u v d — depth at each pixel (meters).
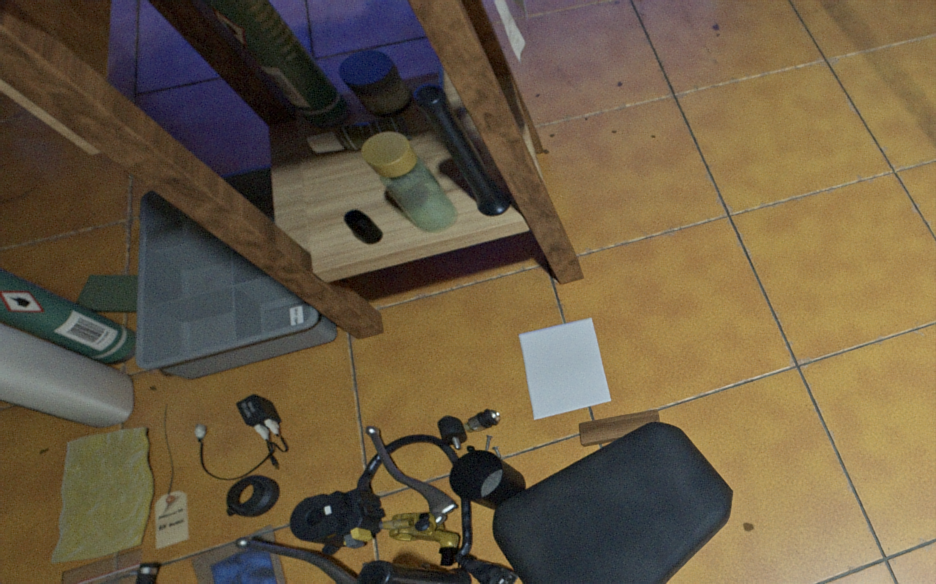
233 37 0.542
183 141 0.746
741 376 0.633
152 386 0.613
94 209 0.701
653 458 0.541
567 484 0.530
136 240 0.685
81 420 0.569
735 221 0.715
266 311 0.646
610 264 0.686
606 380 0.627
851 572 0.557
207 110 0.768
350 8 0.853
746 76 0.816
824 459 0.598
